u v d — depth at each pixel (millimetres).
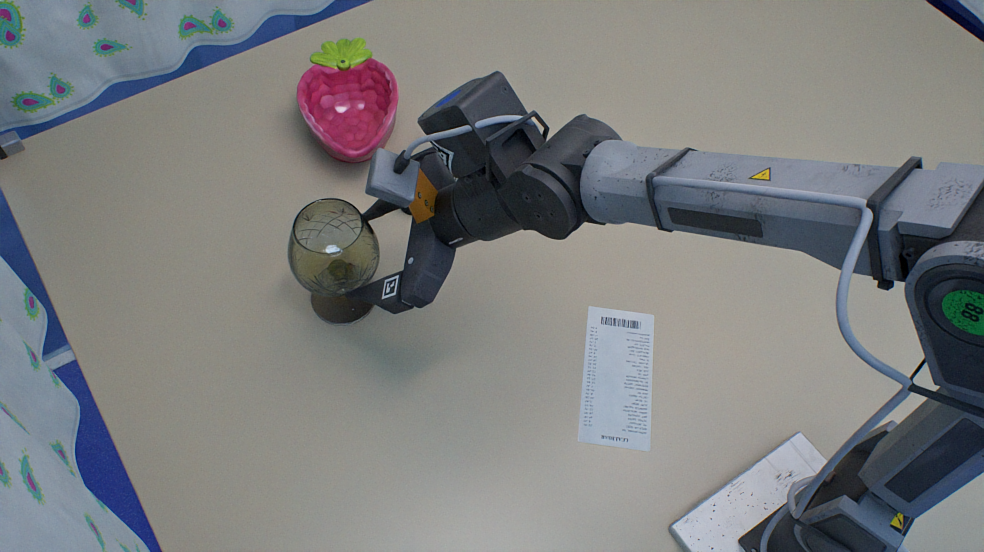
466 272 857
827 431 773
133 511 1473
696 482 742
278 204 897
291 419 762
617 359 806
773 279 864
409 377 790
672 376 799
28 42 872
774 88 1018
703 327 830
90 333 804
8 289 741
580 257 871
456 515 719
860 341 827
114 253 856
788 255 881
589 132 558
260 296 833
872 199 386
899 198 391
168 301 827
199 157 930
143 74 989
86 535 515
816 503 587
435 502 725
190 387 777
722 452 758
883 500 533
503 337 816
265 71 1007
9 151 916
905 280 403
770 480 732
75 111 1990
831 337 828
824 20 1091
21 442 483
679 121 983
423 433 759
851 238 405
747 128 980
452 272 856
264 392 776
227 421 759
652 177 484
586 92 1004
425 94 994
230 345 802
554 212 552
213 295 832
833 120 992
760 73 1032
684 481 742
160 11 937
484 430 763
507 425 766
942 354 388
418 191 644
